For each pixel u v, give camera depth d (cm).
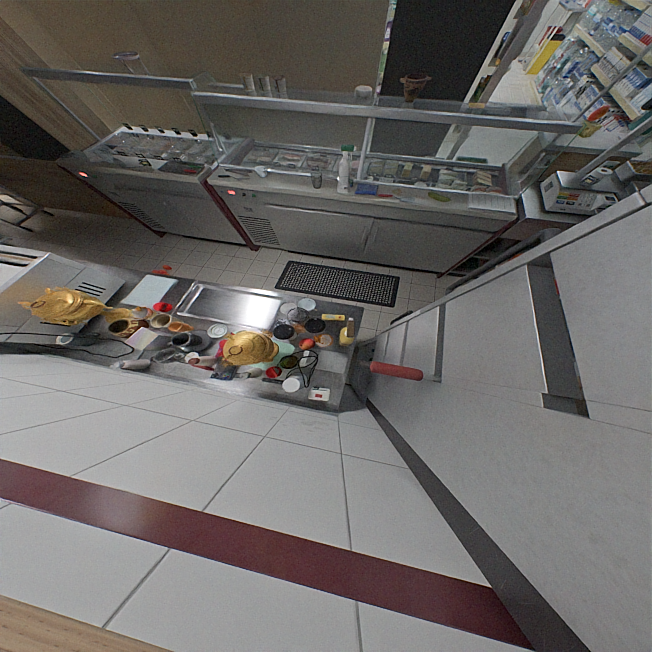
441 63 162.1
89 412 36.1
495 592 15.8
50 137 139.9
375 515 24.1
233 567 15.8
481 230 129.1
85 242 218.2
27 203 241.0
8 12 176.9
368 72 172.8
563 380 16.9
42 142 145.5
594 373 13.9
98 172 139.2
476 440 21.9
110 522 17.4
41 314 60.4
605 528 11.4
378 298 185.9
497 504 17.7
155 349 71.3
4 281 67.6
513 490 16.7
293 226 156.7
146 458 26.7
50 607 12.0
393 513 25.0
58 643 10.1
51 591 12.6
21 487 19.1
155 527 17.7
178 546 16.5
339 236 158.6
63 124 140.5
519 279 22.8
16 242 218.0
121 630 11.6
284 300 86.4
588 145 110.3
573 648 11.3
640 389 11.7
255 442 36.4
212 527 18.7
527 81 434.1
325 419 56.9
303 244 180.3
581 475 13.0
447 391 29.6
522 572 14.5
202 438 34.3
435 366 35.3
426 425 32.2
